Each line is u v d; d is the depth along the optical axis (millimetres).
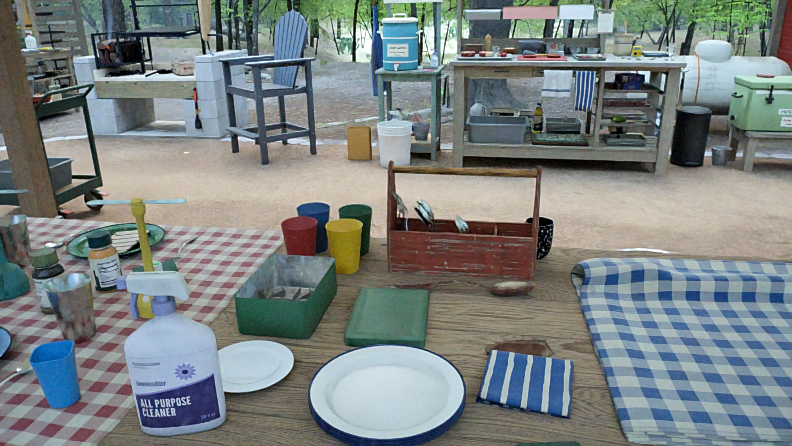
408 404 961
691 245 3492
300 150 5881
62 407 986
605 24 5051
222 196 4527
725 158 5073
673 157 5168
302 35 5363
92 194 4213
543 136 5112
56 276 1273
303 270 1377
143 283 846
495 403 984
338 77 11411
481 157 5503
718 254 3363
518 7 5106
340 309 1300
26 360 1110
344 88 9985
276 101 8793
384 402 967
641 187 4568
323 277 1257
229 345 1172
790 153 5493
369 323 1208
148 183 4892
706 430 898
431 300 1332
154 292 853
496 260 1411
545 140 4989
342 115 7625
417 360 1060
